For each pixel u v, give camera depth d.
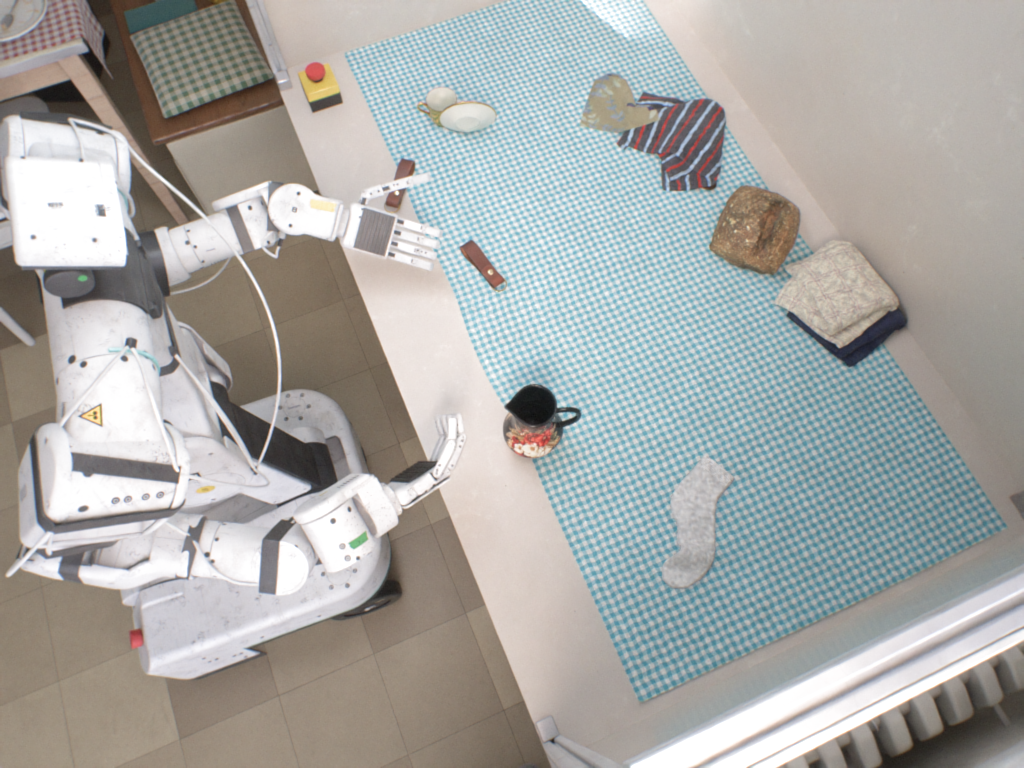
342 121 1.618
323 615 1.733
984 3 1.022
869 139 1.322
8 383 2.267
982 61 1.058
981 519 1.267
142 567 1.027
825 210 1.511
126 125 2.087
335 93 1.605
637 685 1.170
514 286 1.449
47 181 0.768
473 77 1.660
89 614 2.001
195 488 1.239
